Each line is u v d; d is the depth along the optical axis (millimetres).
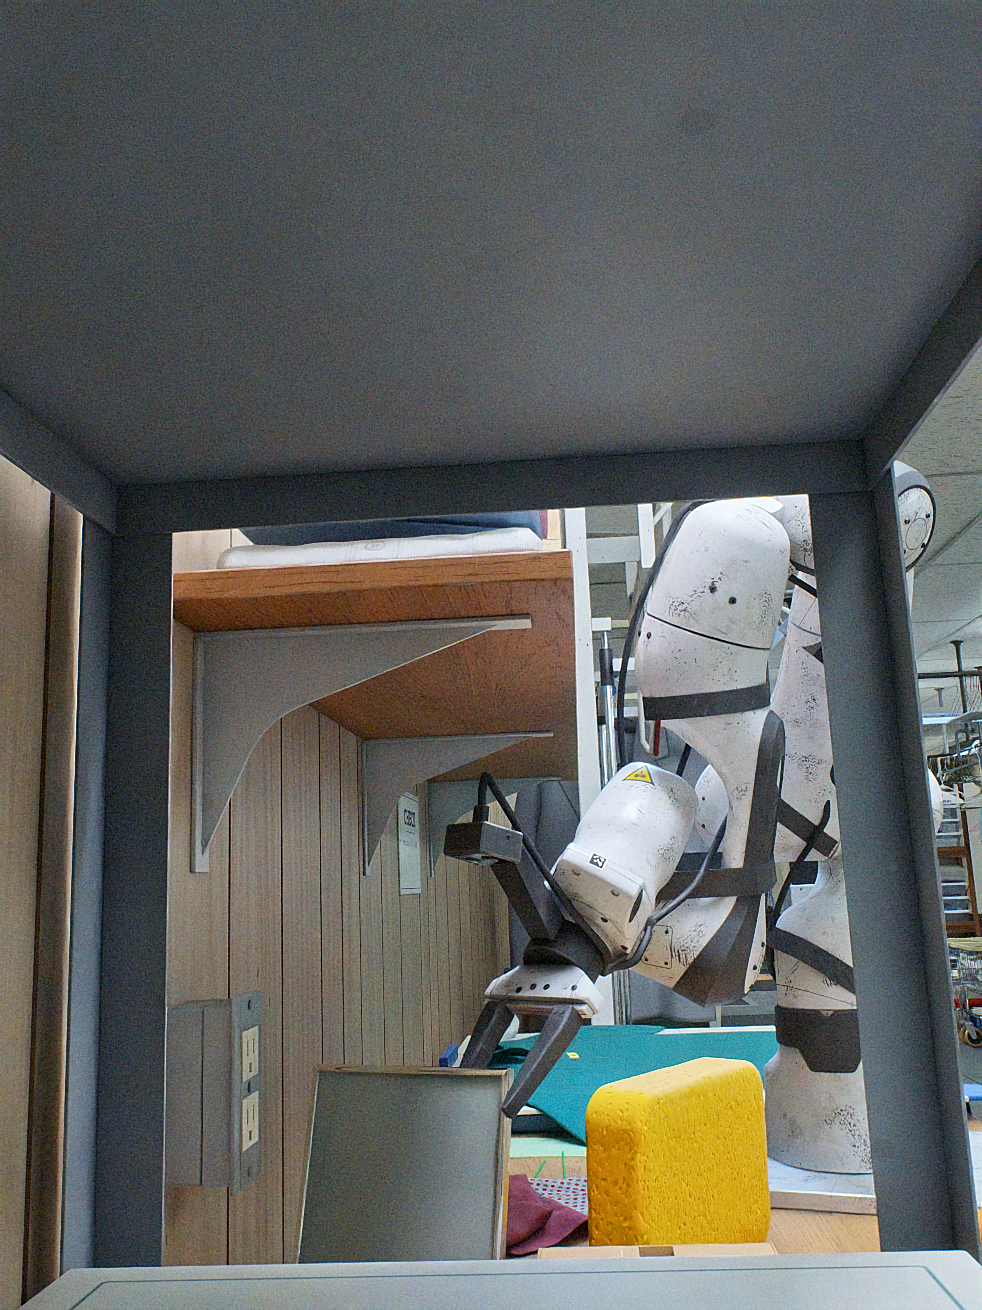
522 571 699
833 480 592
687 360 497
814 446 596
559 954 881
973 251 418
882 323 470
